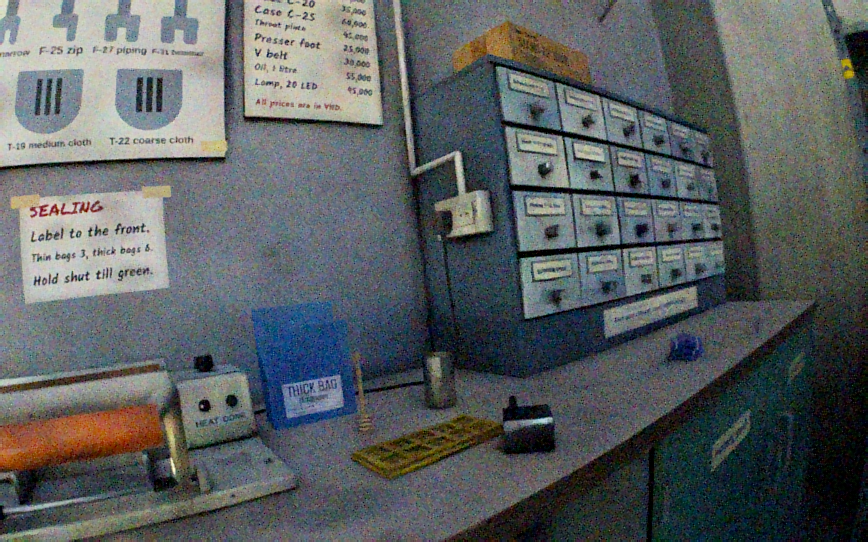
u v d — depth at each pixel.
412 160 0.985
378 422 0.641
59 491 0.370
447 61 1.094
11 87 0.548
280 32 0.834
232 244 0.793
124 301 0.680
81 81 0.621
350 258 0.929
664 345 0.909
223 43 0.768
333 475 0.466
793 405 0.997
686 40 1.842
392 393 0.799
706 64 1.789
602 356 0.894
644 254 1.043
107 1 0.635
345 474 0.467
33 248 0.591
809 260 1.546
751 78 1.633
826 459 1.494
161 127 0.707
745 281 1.790
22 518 0.302
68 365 0.620
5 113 0.545
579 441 0.487
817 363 1.539
